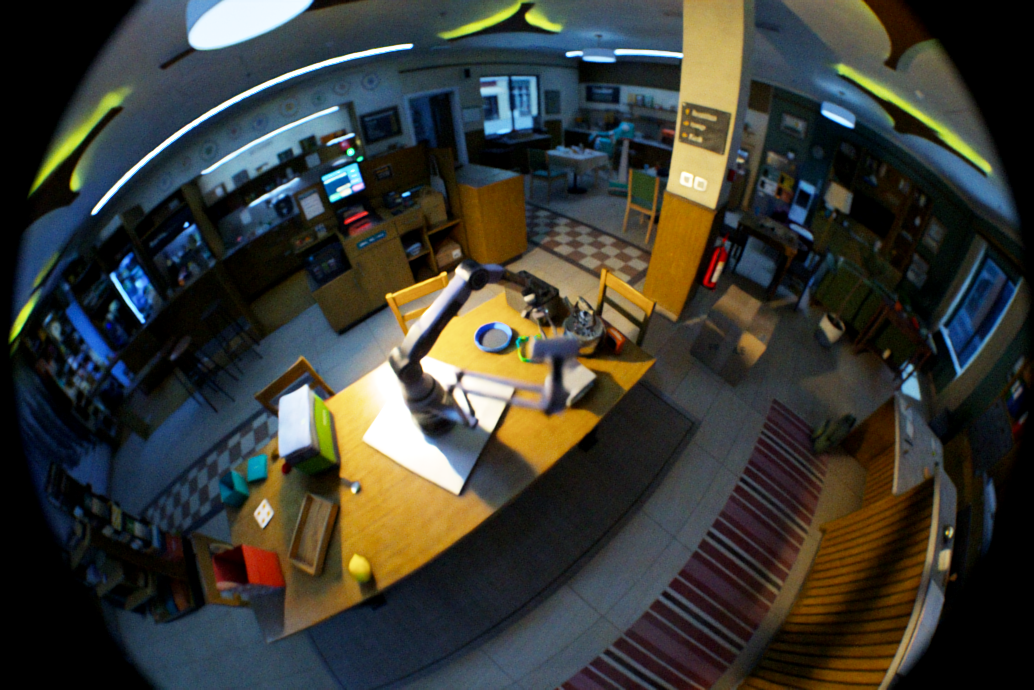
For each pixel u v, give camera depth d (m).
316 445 0.855
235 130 2.072
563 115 5.983
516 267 3.190
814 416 1.606
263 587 0.494
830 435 1.257
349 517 0.832
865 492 0.928
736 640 0.705
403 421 1.110
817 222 3.158
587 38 2.974
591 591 1.139
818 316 2.404
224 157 2.031
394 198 2.490
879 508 0.548
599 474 1.620
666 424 1.802
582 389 1.120
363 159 3.583
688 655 0.737
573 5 1.592
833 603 0.414
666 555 1.218
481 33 2.371
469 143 5.039
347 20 1.133
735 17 0.629
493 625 1.025
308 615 0.523
